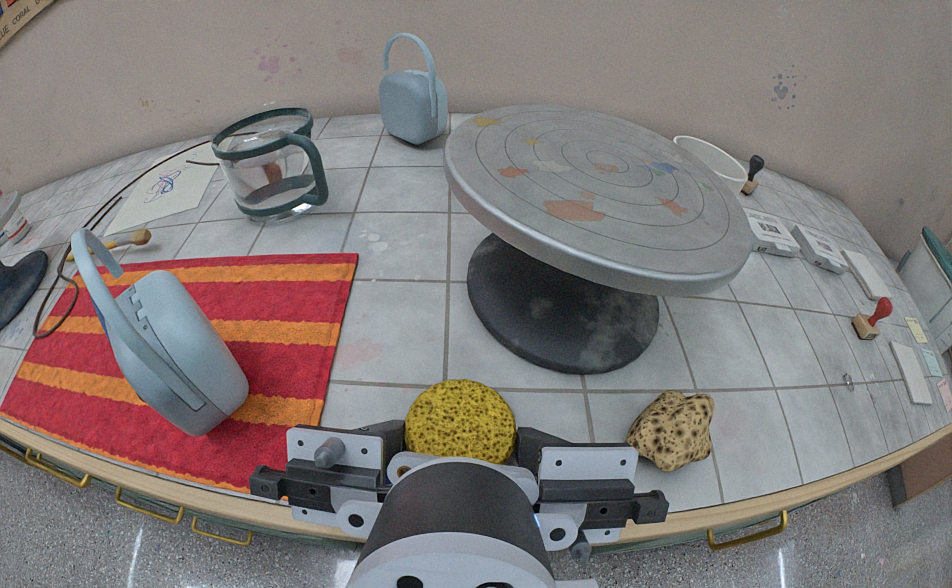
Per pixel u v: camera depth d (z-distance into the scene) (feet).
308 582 2.941
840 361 0.762
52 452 0.725
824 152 1.310
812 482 0.571
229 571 2.966
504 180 0.602
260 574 2.968
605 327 0.819
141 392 0.521
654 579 2.691
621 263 0.475
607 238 0.506
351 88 1.687
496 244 1.019
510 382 0.826
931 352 0.672
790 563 2.357
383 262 1.075
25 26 0.937
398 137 1.591
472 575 0.224
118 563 2.874
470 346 0.889
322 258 1.077
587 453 0.449
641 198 0.575
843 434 0.618
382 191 1.306
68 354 0.917
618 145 0.706
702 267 0.468
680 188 0.604
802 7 0.685
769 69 1.096
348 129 1.688
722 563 2.618
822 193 1.513
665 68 1.339
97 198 1.609
